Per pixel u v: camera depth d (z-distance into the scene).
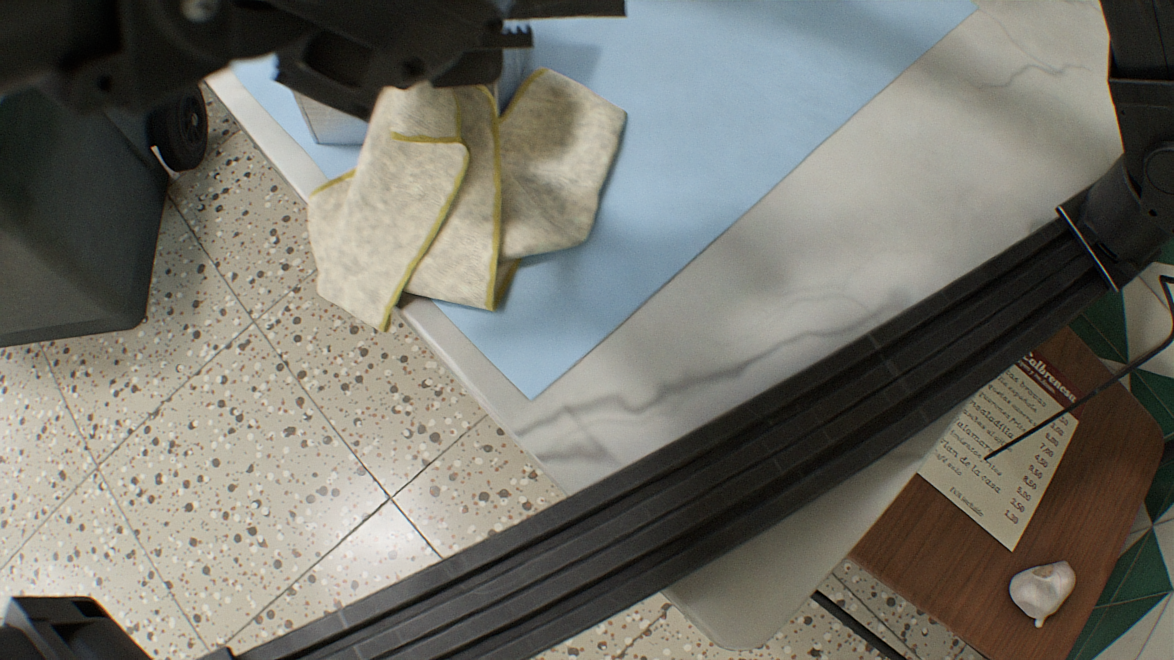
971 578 0.654
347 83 0.172
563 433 0.403
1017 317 0.403
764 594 0.373
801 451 0.371
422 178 0.408
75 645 0.199
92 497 1.089
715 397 0.413
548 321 0.426
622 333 0.426
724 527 0.356
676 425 0.406
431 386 1.190
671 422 0.407
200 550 1.071
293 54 0.161
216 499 1.104
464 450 1.152
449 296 0.420
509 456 1.151
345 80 0.172
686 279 0.439
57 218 0.888
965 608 0.643
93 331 1.187
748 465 0.368
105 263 1.038
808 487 0.364
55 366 1.177
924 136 0.489
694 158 0.471
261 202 1.315
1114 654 0.731
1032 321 0.408
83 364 1.181
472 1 0.166
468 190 0.415
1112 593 0.858
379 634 0.331
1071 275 0.416
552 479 0.403
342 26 0.122
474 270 0.419
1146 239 0.379
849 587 1.084
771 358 0.422
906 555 0.664
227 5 0.103
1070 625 0.633
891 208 0.464
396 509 1.114
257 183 1.331
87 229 0.979
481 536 1.103
